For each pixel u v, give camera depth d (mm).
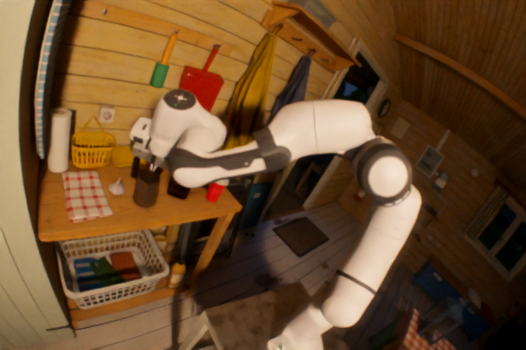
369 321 1872
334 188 3482
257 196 1994
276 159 430
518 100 1131
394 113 3270
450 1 1027
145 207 769
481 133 2032
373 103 2535
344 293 449
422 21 1469
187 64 980
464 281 2451
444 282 2406
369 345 1508
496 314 1948
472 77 1437
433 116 2798
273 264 2081
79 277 995
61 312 620
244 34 1051
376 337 1551
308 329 565
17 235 373
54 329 634
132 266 1264
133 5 655
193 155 448
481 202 2368
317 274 2206
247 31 1049
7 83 225
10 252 371
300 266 2209
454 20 1156
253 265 1965
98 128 880
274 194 2297
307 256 2391
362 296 439
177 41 875
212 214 954
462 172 2579
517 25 664
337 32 1427
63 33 542
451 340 1915
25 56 237
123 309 1026
